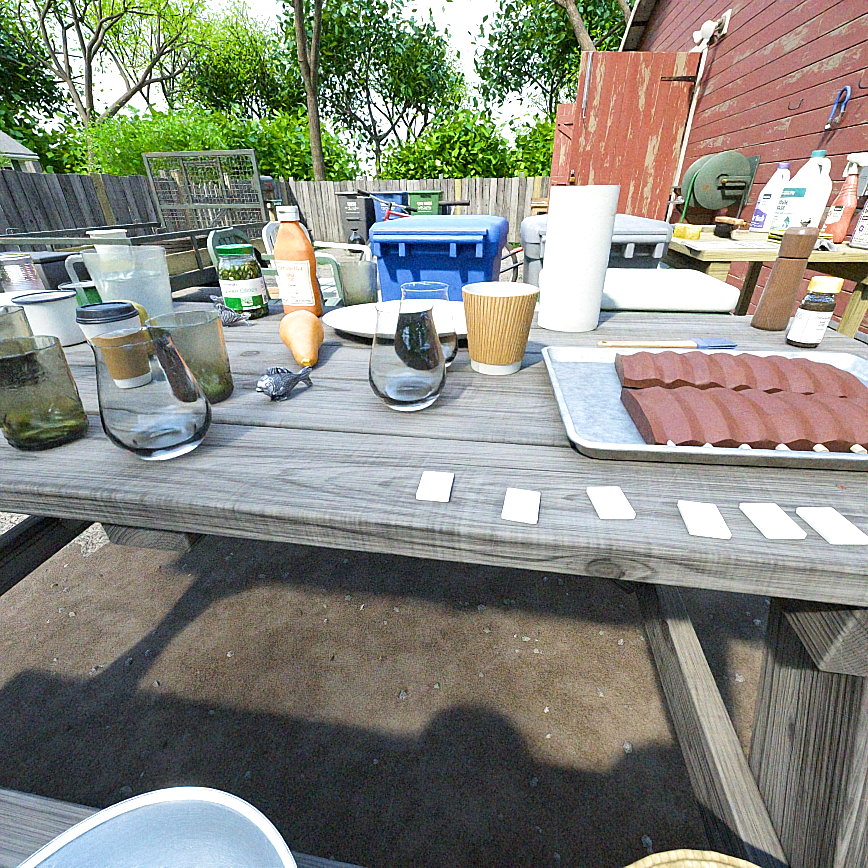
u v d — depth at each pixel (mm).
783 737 452
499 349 588
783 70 2942
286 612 1171
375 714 941
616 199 707
